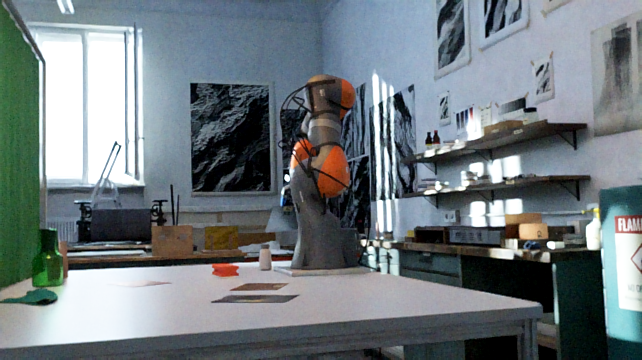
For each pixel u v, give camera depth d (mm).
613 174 2932
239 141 7449
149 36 7249
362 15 6345
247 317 1270
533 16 3530
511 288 3227
